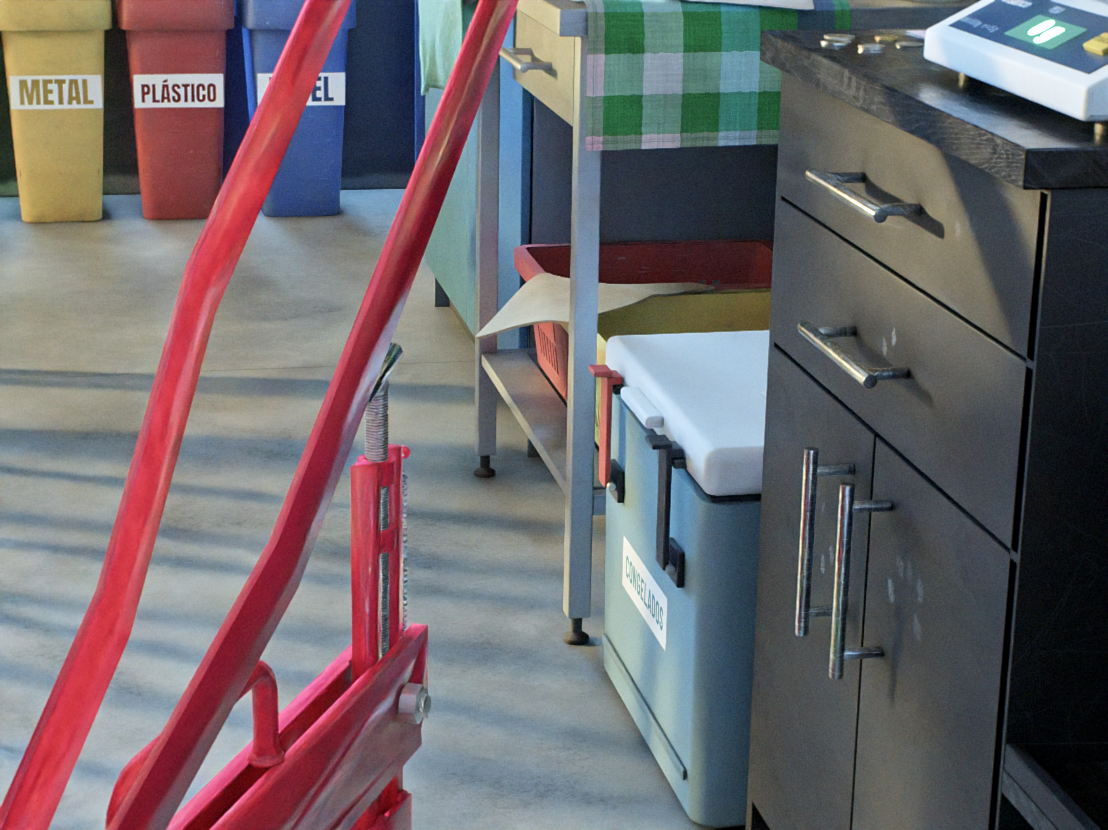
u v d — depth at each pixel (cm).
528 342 351.7
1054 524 156.3
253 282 465.1
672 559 234.5
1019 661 159.0
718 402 238.5
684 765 237.4
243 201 173.1
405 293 167.6
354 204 542.8
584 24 259.2
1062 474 155.3
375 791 188.2
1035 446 154.3
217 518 326.8
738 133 265.3
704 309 309.1
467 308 397.7
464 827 236.4
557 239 347.1
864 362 186.5
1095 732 161.9
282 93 178.0
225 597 297.3
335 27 187.0
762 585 218.1
